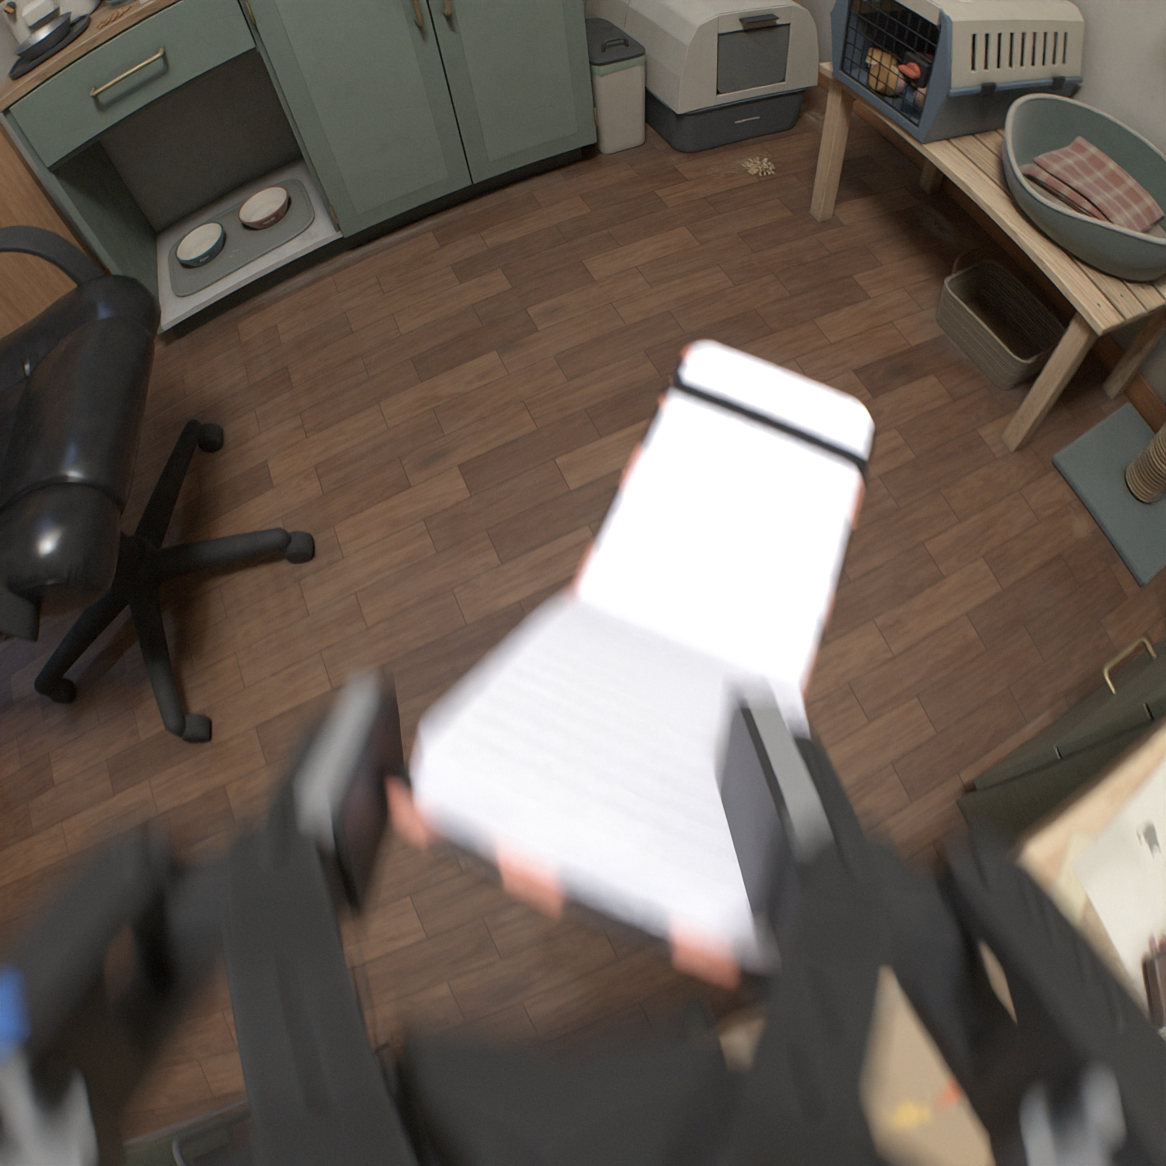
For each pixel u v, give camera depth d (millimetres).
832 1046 55
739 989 966
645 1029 65
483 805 111
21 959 58
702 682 177
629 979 985
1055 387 1037
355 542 1272
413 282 1491
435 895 1050
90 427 754
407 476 1310
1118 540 1131
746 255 1446
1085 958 64
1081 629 1105
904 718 1086
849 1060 53
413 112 1256
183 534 1315
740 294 1406
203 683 1200
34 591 706
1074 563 1148
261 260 1452
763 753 109
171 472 1257
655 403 1323
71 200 1034
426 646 1192
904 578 1167
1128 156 910
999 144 1018
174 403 1443
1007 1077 65
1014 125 925
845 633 1143
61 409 752
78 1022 58
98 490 757
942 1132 274
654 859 110
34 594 710
